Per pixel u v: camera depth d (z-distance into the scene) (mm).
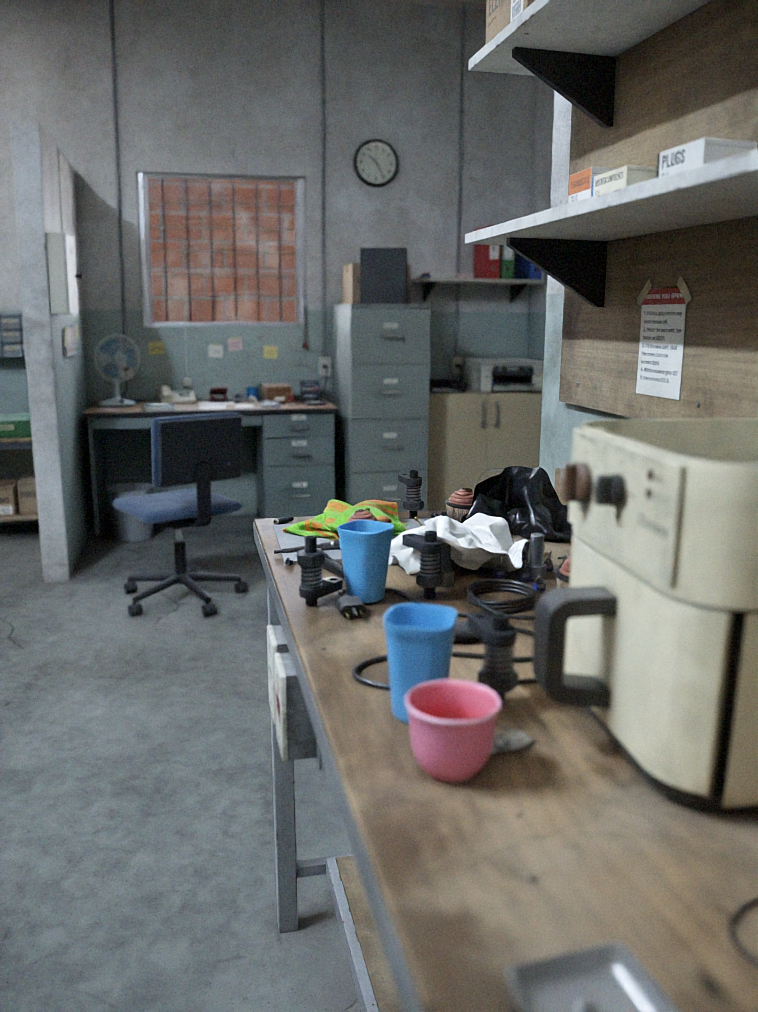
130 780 2275
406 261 4785
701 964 473
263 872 1898
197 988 1553
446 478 5213
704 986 456
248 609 3643
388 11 4939
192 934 1696
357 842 614
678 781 615
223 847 1988
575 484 738
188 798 2194
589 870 560
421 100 5096
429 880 550
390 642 747
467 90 5145
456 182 5253
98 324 4956
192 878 1872
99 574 4118
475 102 5172
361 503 1450
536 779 674
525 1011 425
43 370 3781
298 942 1679
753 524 558
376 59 4985
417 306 4731
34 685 2859
